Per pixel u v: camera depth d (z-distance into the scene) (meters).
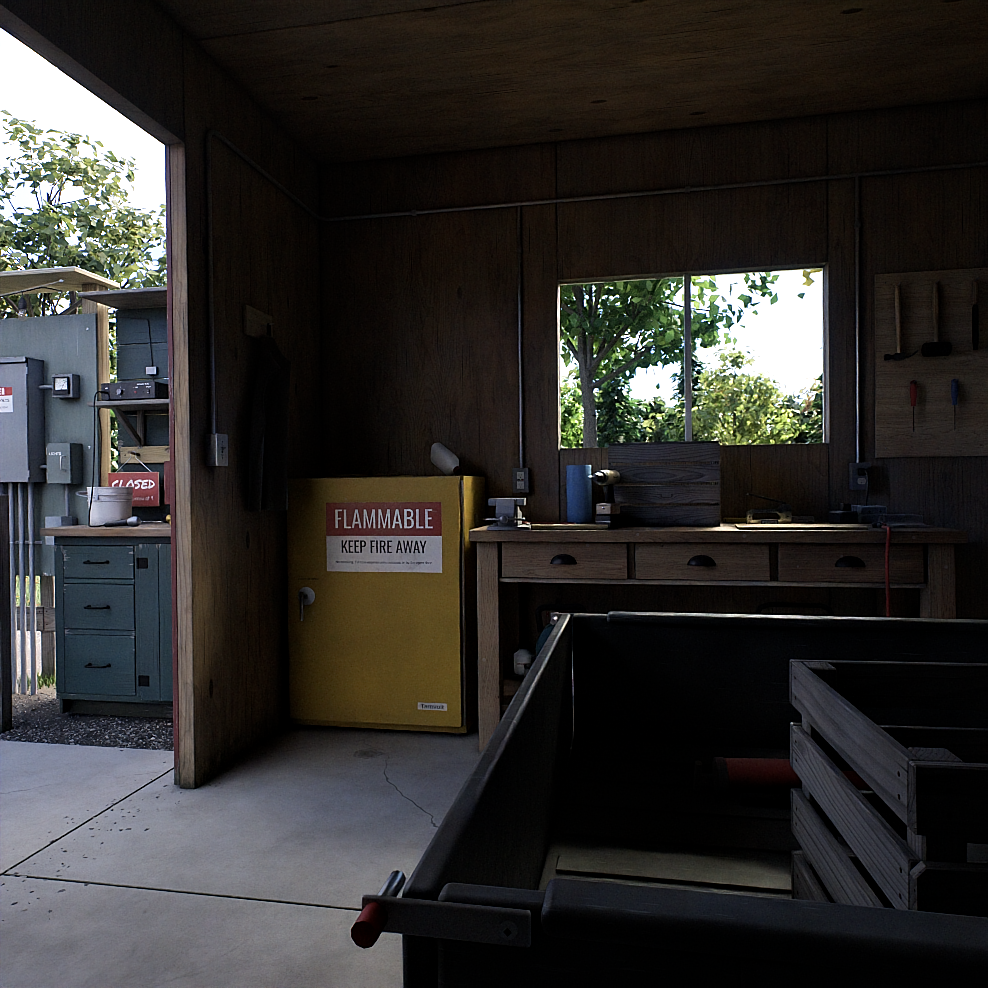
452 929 0.479
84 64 2.179
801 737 0.872
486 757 0.737
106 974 1.670
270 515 3.249
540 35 2.711
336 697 3.266
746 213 3.391
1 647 3.347
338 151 3.627
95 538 3.505
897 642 1.416
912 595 3.277
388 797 2.592
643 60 2.878
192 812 2.492
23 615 3.969
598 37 2.727
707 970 0.456
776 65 2.925
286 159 3.432
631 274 3.492
